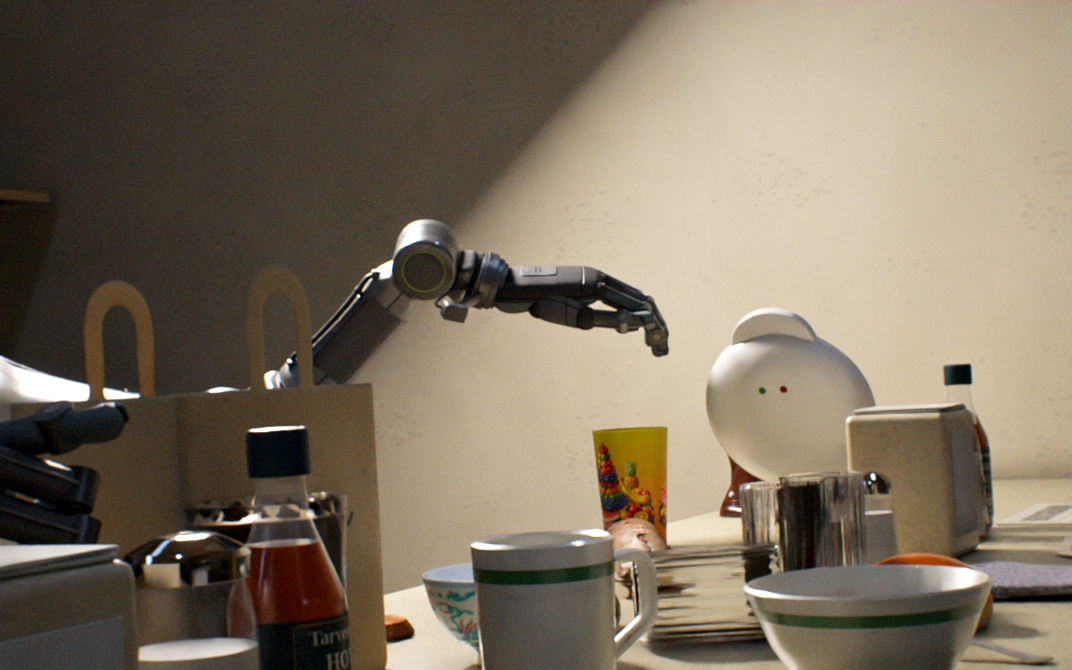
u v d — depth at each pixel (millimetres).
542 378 2838
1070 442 2431
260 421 1067
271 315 3103
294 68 3072
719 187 2683
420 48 2944
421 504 2954
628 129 2757
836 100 2590
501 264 1928
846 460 1836
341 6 3021
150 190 3236
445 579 1204
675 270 2720
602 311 1904
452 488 2924
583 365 2801
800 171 2619
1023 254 2459
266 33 3101
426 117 2940
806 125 2613
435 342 2937
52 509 834
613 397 2775
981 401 2491
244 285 3132
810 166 2611
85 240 3315
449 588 1127
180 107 3198
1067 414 2433
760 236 2651
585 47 2792
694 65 2700
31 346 3387
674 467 2725
